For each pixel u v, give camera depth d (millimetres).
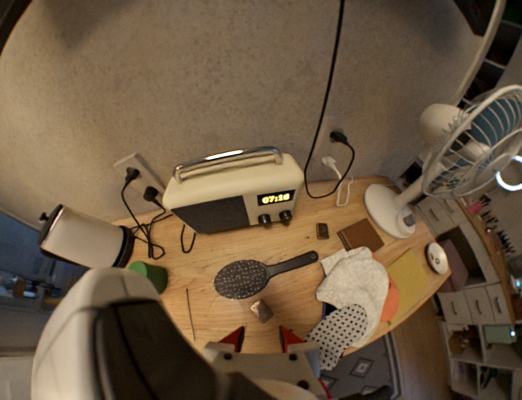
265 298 212
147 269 192
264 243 276
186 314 197
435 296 518
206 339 170
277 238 280
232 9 55
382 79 118
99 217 328
